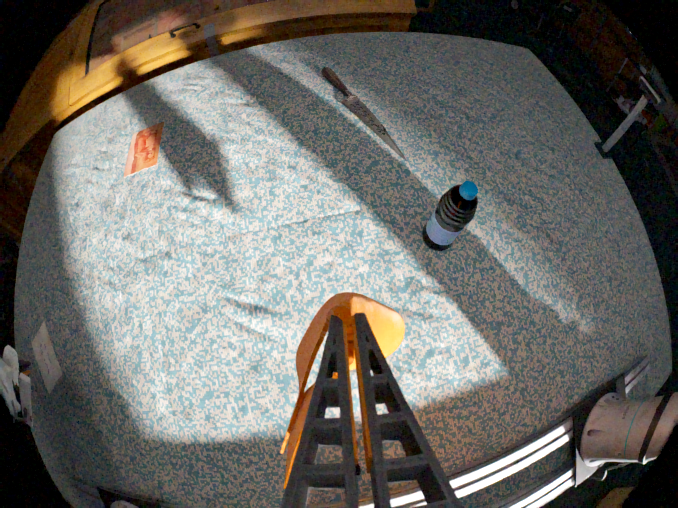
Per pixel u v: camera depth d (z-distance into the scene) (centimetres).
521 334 48.2
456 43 78.2
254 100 64.8
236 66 70.3
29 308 45.4
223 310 48.5
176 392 43.4
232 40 82.0
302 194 56.0
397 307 49.6
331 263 51.7
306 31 90.2
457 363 46.6
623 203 60.1
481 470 36.8
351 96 63.8
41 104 62.7
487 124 64.6
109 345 45.0
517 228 55.2
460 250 53.2
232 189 56.2
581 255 53.8
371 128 61.5
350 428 7.4
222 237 52.8
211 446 40.7
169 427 41.1
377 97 65.6
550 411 43.2
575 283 51.6
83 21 50.5
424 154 60.0
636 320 48.8
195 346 46.3
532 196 58.0
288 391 44.7
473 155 60.7
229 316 48.2
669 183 180.4
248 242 52.6
